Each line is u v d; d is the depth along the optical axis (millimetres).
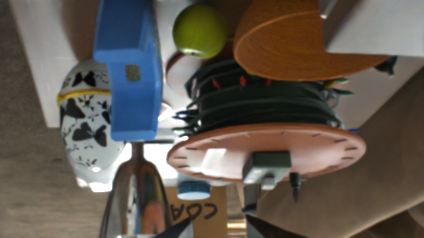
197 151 610
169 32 582
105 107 596
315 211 1243
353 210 1068
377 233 1293
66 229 5661
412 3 307
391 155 901
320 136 586
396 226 1277
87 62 617
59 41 590
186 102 744
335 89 648
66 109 601
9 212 4940
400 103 904
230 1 535
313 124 565
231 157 632
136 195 695
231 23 570
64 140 605
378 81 706
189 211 3626
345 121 826
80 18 552
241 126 561
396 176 897
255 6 470
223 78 619
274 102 599
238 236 5654
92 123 591
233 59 602
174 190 3653
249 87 605
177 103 746
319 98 629
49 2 526
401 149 870
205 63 632
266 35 536
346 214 1100
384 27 329
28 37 581
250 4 489
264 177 640
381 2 305
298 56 551
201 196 1430
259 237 256
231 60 602
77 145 594
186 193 1399
